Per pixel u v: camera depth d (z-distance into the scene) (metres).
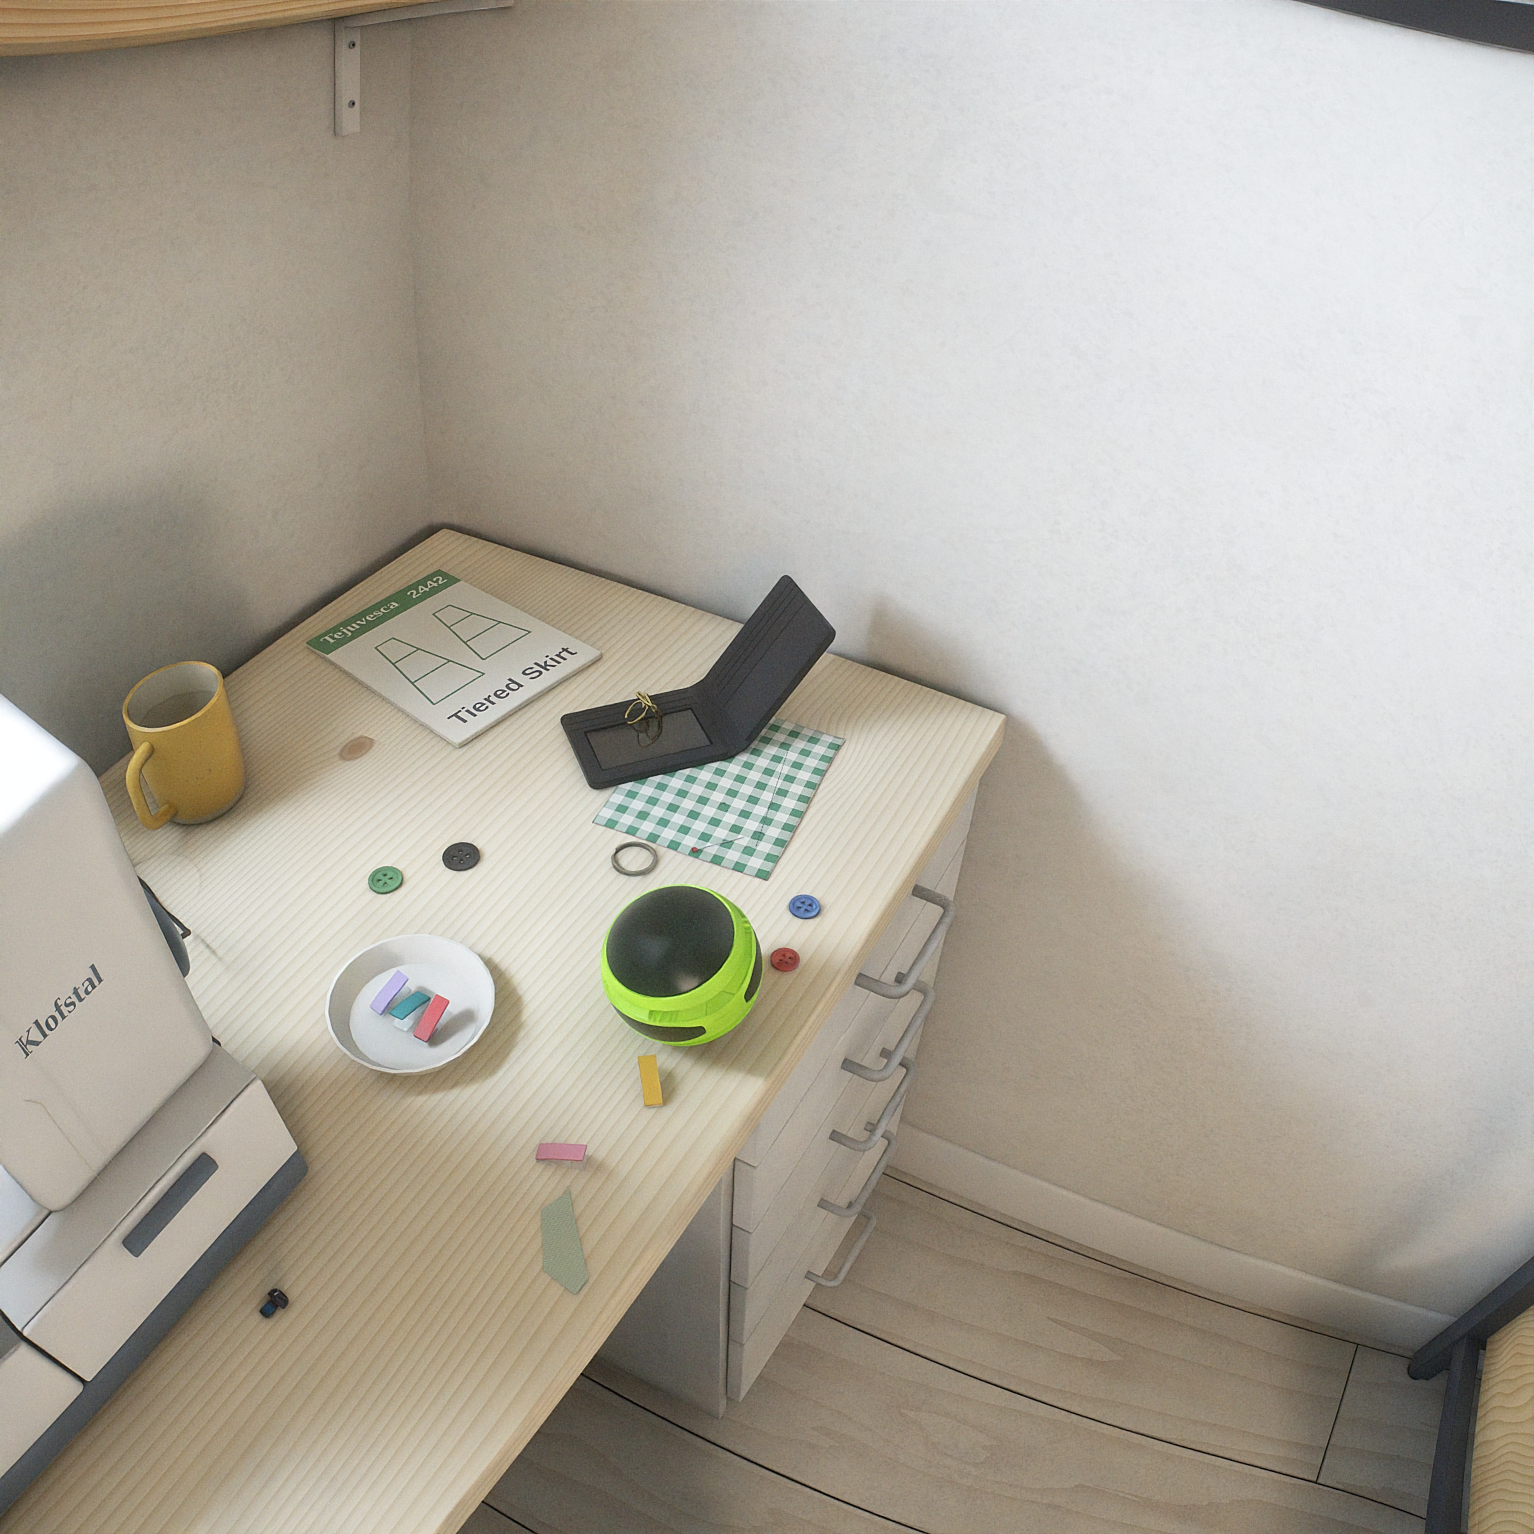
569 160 0.794
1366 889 0.826
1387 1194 0.996
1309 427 0.654
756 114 0.705
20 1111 0.358
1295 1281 1.137
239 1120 0.468
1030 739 0.915
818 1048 0.726
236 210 0.712
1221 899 0.908
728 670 0.865
